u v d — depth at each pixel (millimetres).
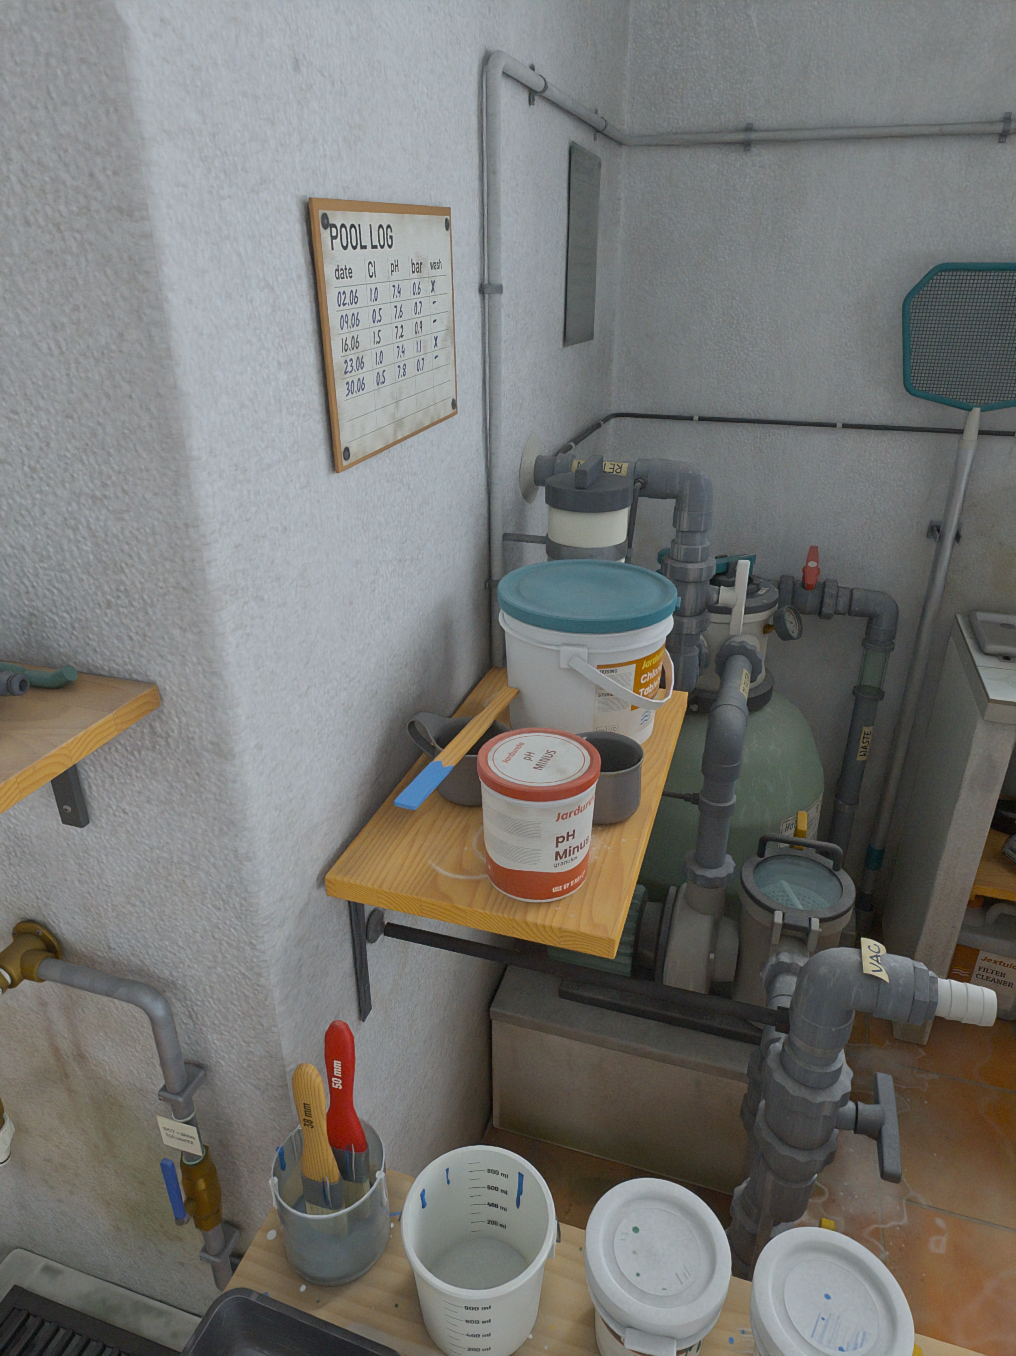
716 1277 668
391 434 895
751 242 1756
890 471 1854
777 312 1793
